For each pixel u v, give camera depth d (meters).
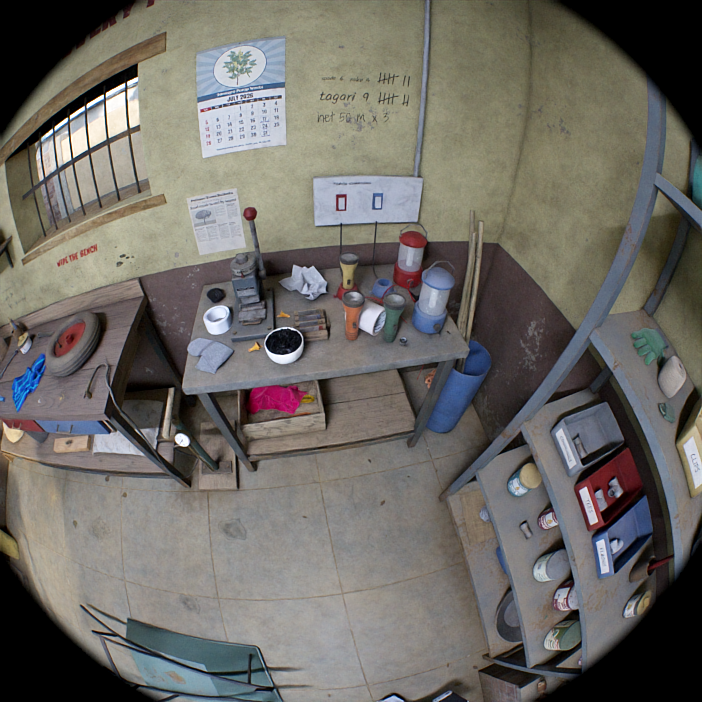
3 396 0.679
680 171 0.245
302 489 1.460
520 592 0.669
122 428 0.893
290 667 0.742
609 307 0.447
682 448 0.248
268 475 1.502
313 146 0.911
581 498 0.561
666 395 0.352
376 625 0.952
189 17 0.361
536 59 0.577
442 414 1.557
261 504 1.387
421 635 0.891
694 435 0.217
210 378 0.899
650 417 0.330
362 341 1.022
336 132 0.884
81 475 1.287
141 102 0.583
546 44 0.455
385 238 1.253
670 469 0.245
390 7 0.485
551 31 0.362
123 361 0.938
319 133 0.877
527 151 0.945
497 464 1.054
